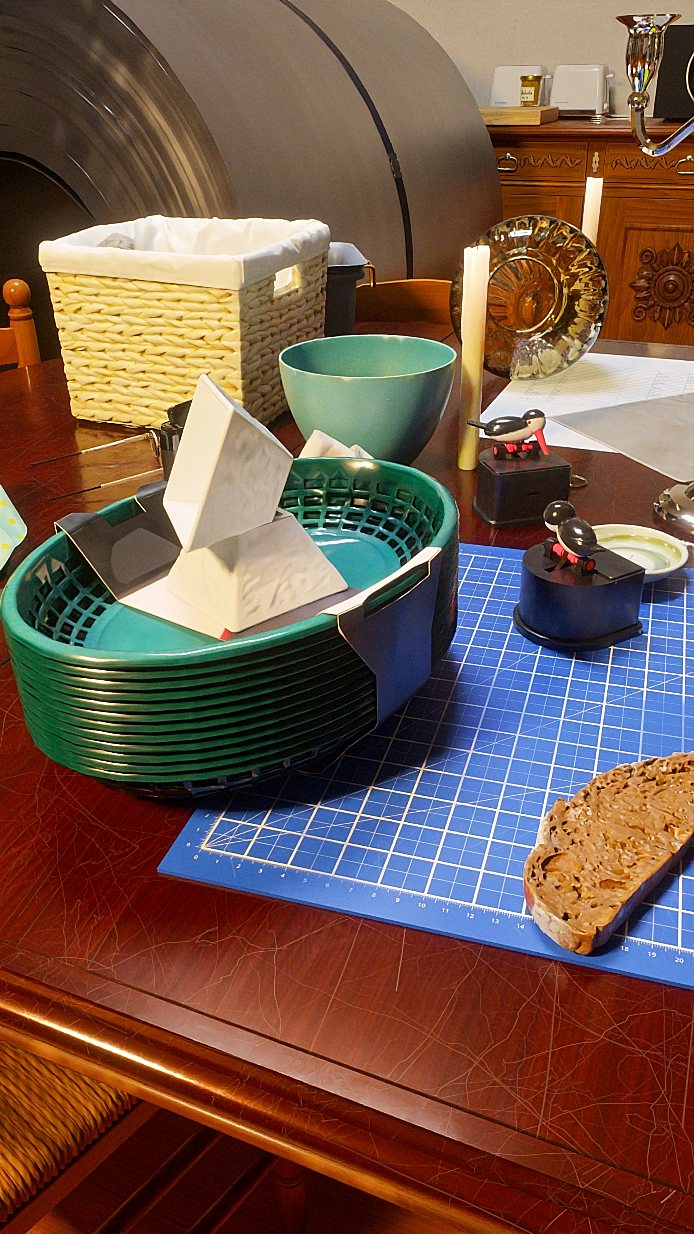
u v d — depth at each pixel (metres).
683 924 0.489
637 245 3.296
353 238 2.223
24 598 0.568
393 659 0.561
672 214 3.210
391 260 2.376
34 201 2.565
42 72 2.011
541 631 0.724
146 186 1.998
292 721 0.530
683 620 0.754
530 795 0.577
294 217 2.039
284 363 0.974
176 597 0.637
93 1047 0.448
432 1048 0.433
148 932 0.494
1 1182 0.701
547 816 0.536
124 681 0.497
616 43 3.486
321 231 1.198
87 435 1.169
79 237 1.159
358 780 0.592
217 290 1.049
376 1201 1.126
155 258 1.054
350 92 2.284
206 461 0.623
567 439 1.127
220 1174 1.156
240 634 0.587
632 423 1.168
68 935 0.493
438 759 0.608
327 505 0.737
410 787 0.585
